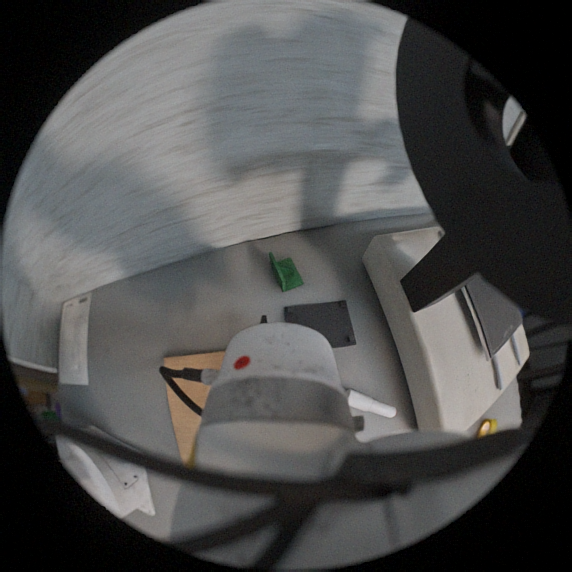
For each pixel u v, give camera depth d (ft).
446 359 0.511
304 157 0.623
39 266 0.476
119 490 0.251
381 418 0.607
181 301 0.825
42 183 0.243
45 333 0.609
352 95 0.415
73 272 0.661
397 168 0.734
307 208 0.875
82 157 0.296
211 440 0.168
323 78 0.358
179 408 0.609
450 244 0.378
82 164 0.315
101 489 0.196
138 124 0.326
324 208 0.901
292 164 0.641
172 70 0.234
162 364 0.697
